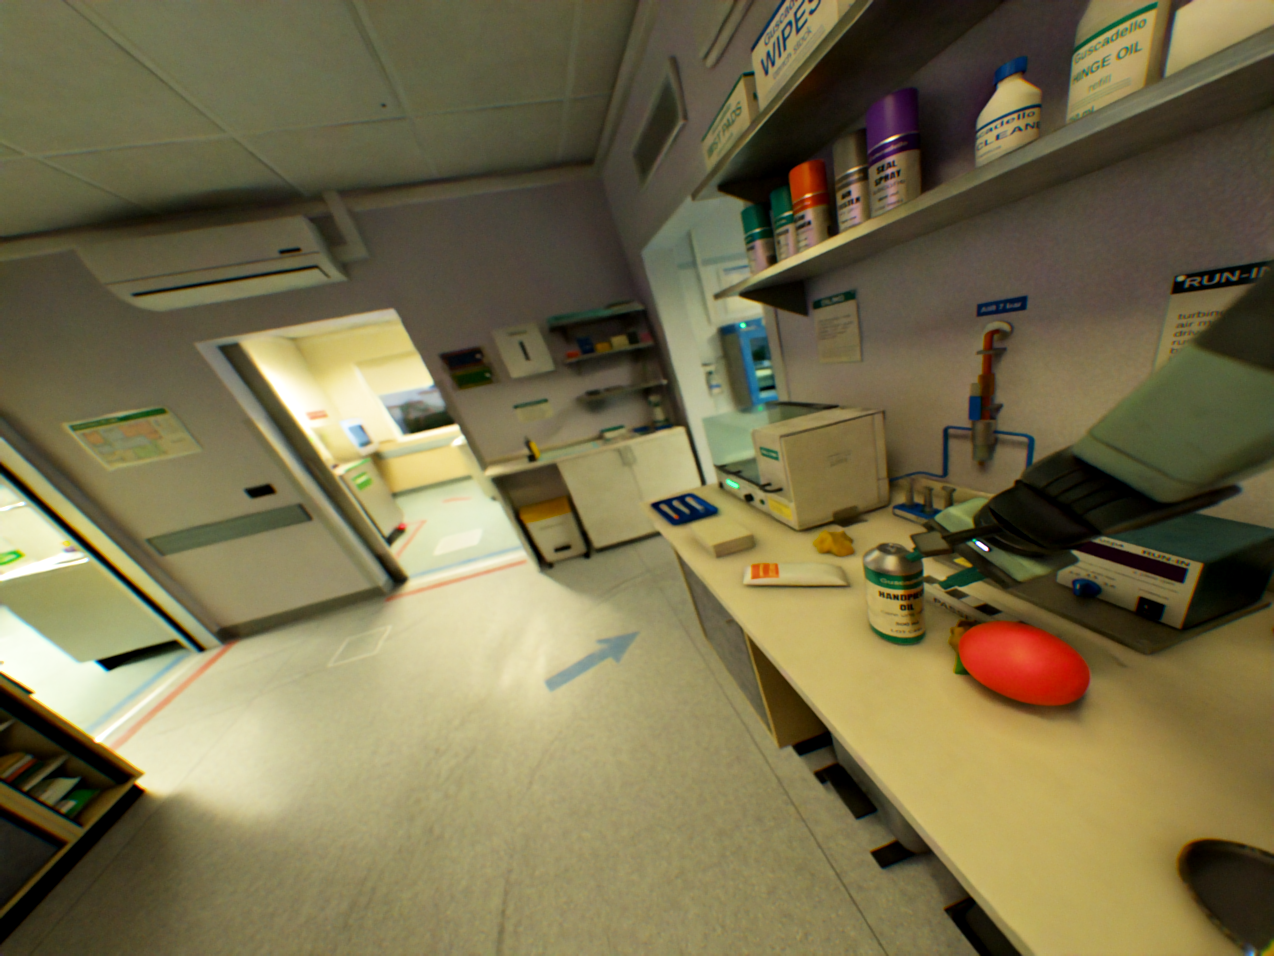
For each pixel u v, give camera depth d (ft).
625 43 4.354
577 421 8.134
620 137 5.517
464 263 6.756
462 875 3.259
